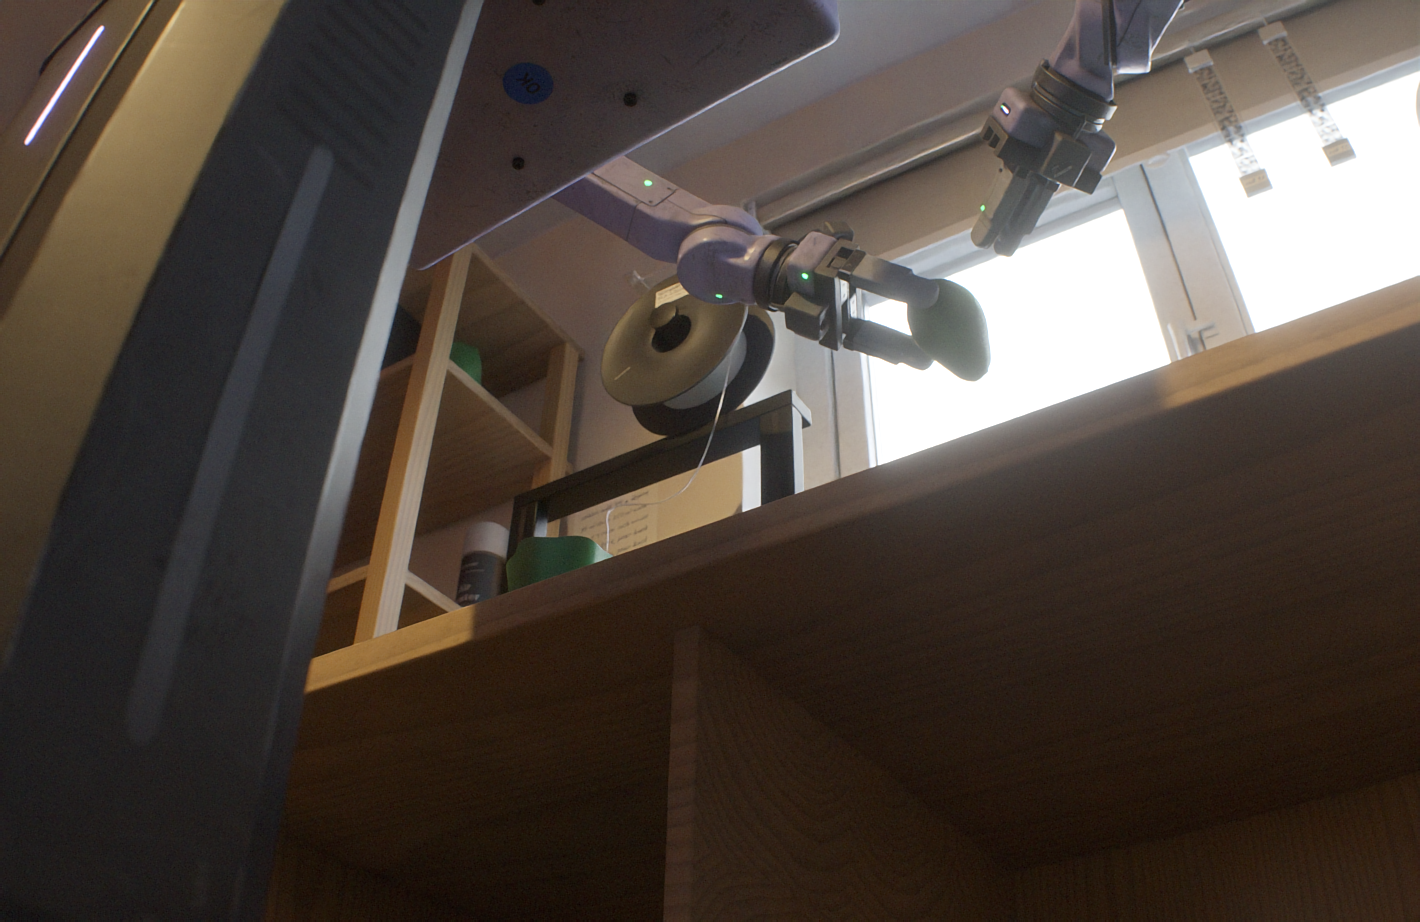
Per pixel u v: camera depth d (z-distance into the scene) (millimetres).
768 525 668
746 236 1112
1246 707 815
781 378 1902
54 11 1883
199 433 266
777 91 2049
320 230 324
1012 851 1043
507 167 741
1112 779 914
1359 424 564
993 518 635
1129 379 584
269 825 261
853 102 1995
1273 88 1559
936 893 911
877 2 1896
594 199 1148
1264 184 1219
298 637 278
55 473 232
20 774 201
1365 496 612
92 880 206
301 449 292
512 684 798
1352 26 1533
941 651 750
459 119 711
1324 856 930
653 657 763
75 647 221
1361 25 1524
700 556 684
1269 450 583
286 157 321
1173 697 801
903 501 626
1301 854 943
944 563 670
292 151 324
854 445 1827
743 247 1101
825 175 1961
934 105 1871
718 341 1352
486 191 757
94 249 270
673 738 690
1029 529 643
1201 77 1360
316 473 294
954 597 699
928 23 1924
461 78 687
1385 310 519
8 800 197
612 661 768
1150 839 1026
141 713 228
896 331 1103
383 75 372
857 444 1825
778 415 1297
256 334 291
